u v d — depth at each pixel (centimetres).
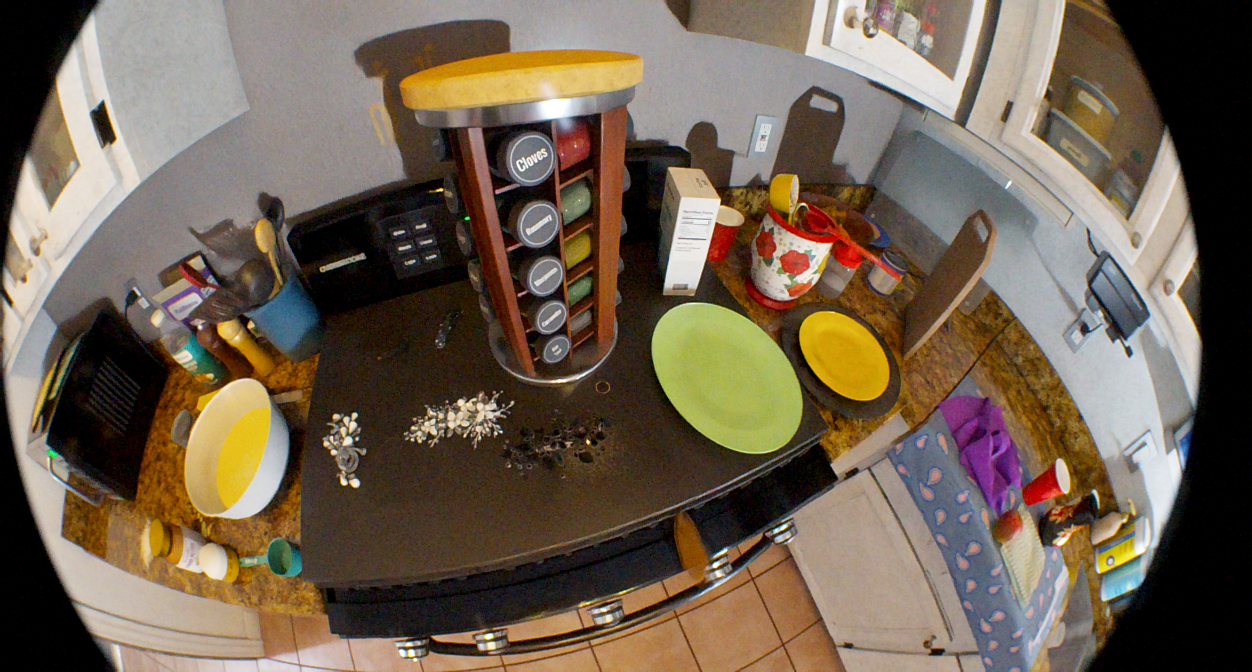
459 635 81.5
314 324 51.3
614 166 28.2
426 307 54.7
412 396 43.2
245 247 43.8
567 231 32.5
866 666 50.0
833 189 86.0
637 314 54.2
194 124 17.4
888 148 80.5
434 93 16.9
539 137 21.8
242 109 26.6
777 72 55.3
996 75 25.0
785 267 53.0
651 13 42.0
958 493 34.8
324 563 26.3
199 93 16.5
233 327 39.4
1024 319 47.9
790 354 52.6
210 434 31.7
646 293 57.5
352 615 25.6
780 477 41.7
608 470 37.7
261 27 20.5
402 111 42.4
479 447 39.0
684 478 37.0
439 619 27.8
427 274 56.4
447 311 52.8
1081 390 28.1
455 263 57.0
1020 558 20.3
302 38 25.9
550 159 23.2
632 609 92.3
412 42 34.8
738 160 71.5
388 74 37.0
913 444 45.7
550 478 36.9
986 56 27.4
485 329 51.7
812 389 47.9
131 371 29.7
